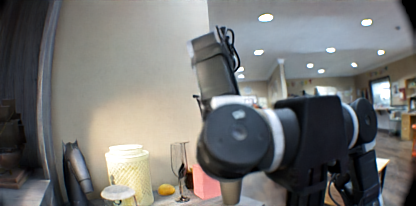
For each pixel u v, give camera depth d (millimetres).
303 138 284
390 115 4381
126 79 813
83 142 696
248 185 3177
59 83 653
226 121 289
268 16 2641
